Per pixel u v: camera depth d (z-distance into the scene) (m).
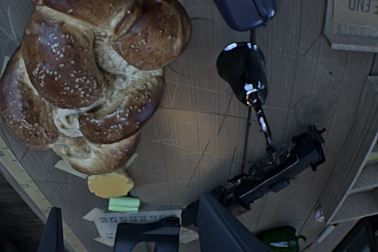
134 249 0.630
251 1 0.176
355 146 0.259
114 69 0.232
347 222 0.446
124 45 0.198
